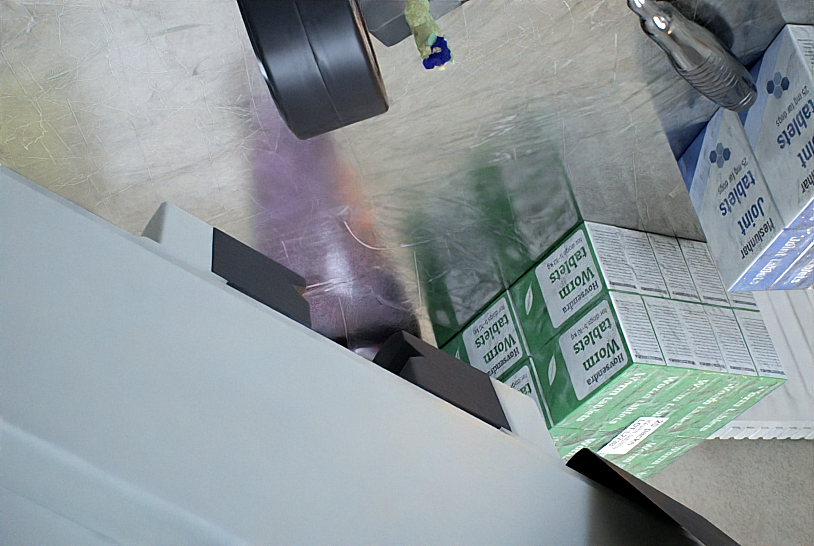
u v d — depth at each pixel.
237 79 0.896
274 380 0.095
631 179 1.087
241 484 0.080
